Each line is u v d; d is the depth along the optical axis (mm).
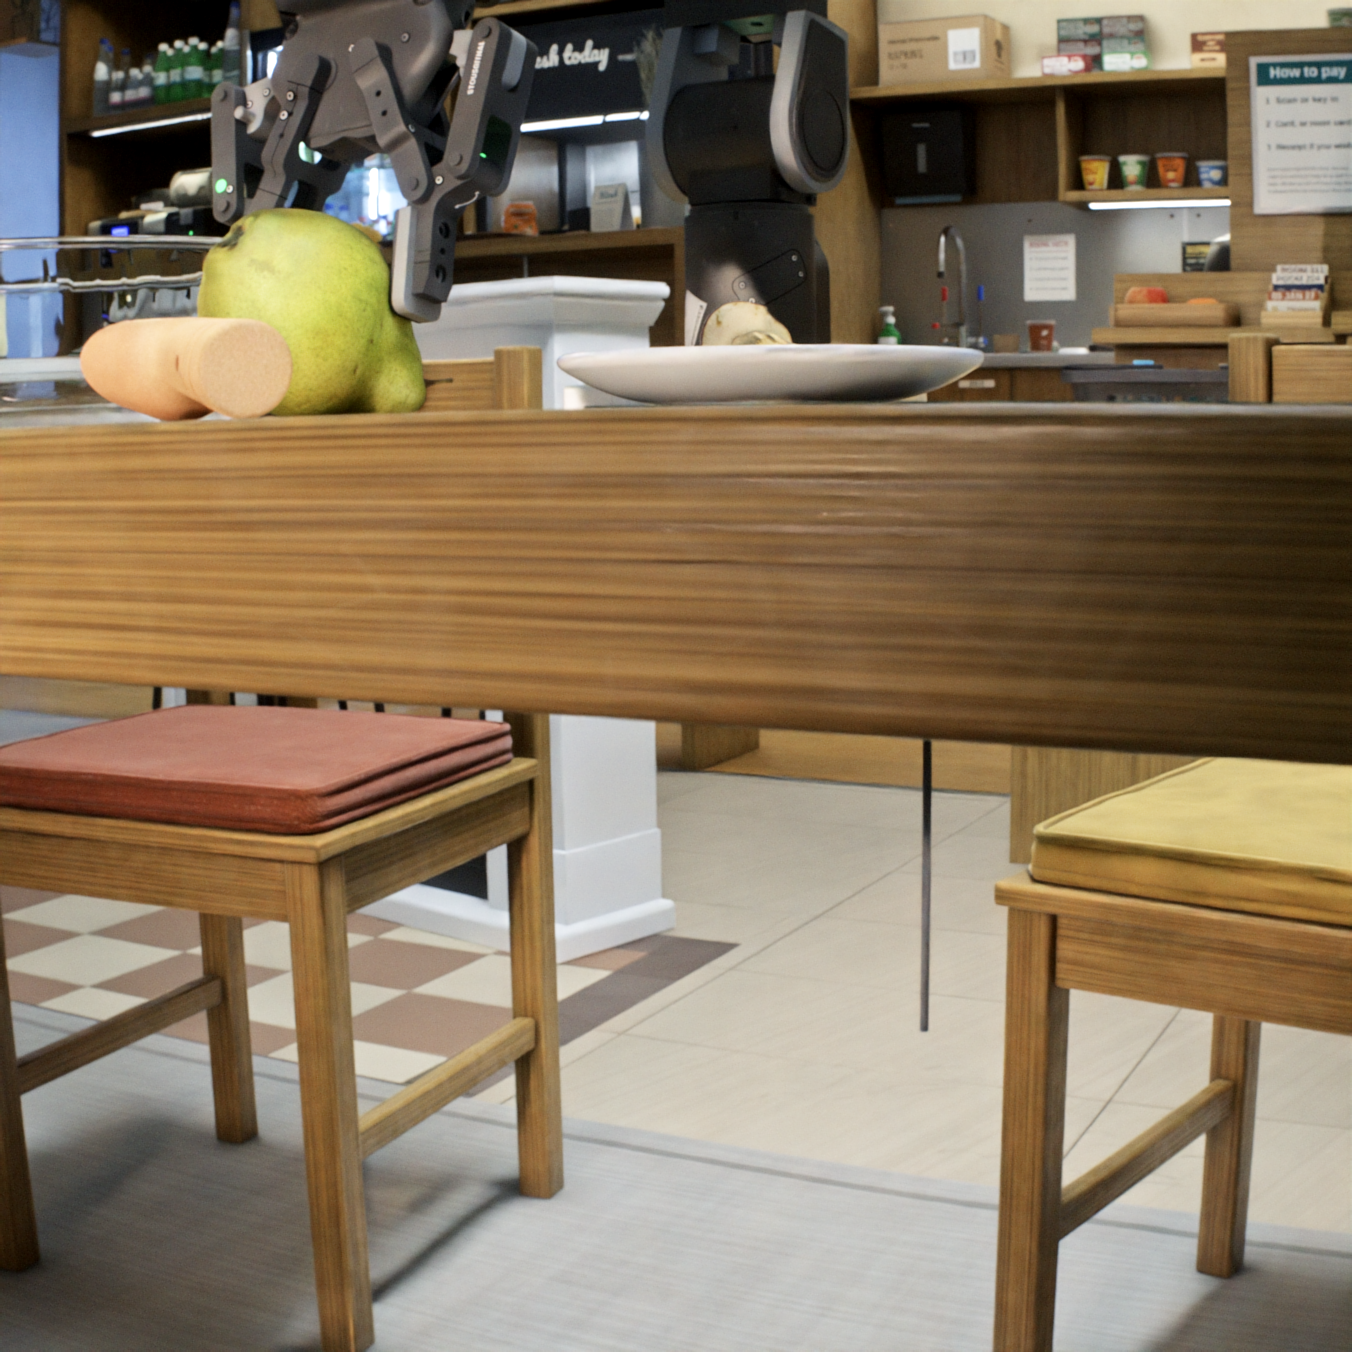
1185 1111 1502
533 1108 1808
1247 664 230
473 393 1742
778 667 260
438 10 655
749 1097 2115
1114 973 1232
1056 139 5528
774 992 2509
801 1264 1663
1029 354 5019
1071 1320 1532
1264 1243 1660
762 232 893
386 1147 1955
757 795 3825
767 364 596
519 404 1718
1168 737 236
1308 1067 2140
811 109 884
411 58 655
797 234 901
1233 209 3089
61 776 1518
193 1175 1865
